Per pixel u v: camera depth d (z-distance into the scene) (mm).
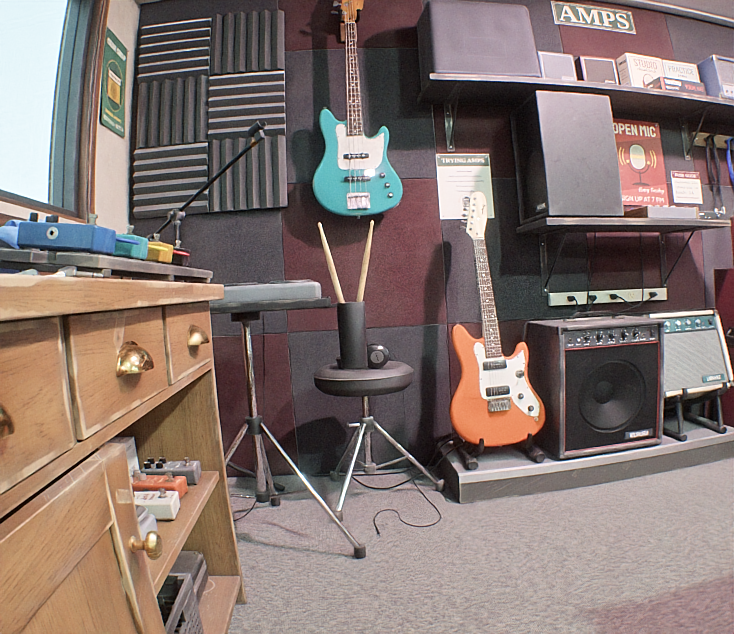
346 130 2117
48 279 407
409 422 2304
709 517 1480
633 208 2140
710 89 2163
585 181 1956
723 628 908
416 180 2263
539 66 2043
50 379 447
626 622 1025
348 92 2104
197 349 1054
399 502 1926
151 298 695
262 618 1168
